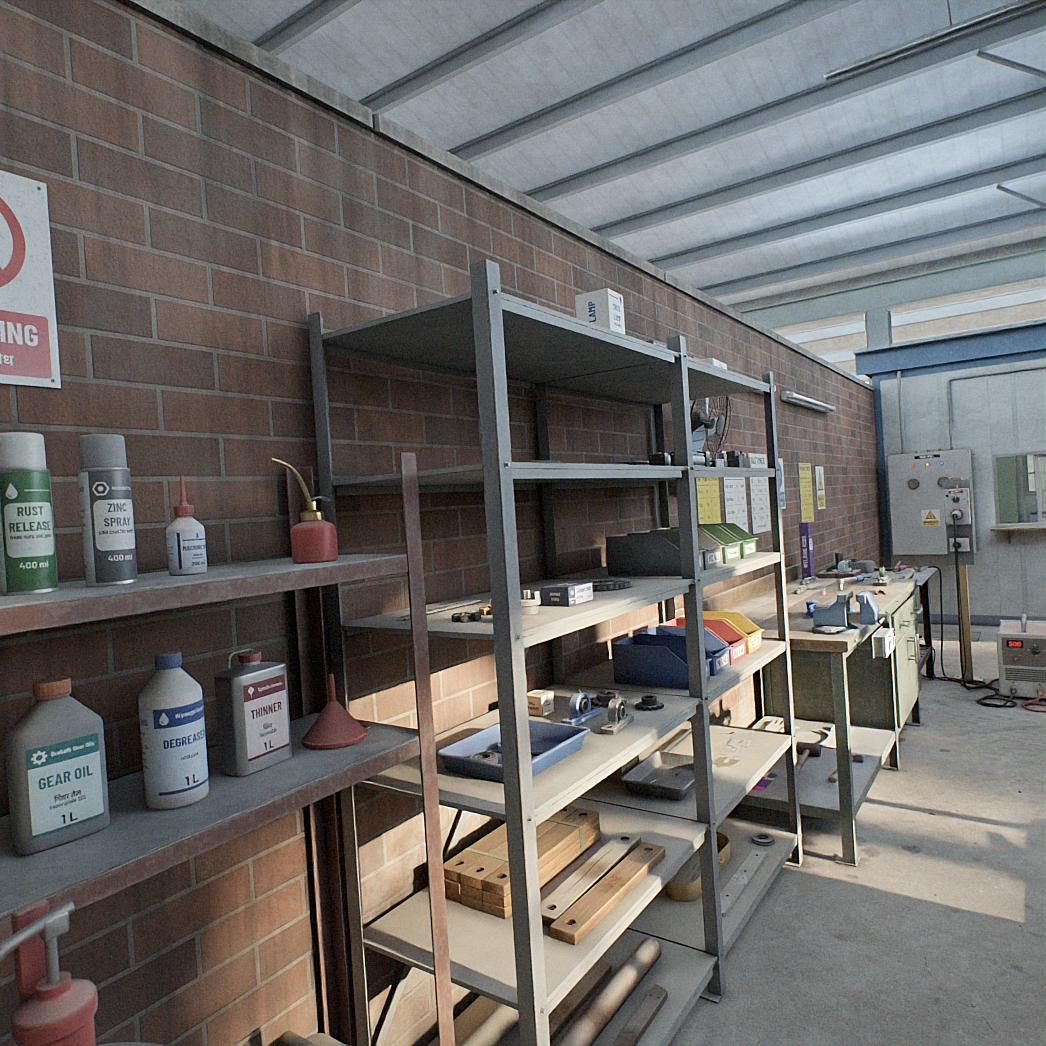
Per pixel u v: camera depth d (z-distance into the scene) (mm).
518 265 2353
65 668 1208
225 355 1477
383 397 1833
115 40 1325
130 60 1346
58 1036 660
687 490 2082
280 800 1114
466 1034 1847
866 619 2836
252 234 1542
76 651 1223
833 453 5958
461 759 1575
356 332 1563
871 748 3436
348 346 1684
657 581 2077
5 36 1180
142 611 957
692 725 2106
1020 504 9840
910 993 2063
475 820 2048
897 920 2412
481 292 1348
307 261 1658
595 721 1929
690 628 2096
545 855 1813
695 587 2082
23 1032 654
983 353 6986
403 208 1925
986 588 7117
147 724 1085
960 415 7174
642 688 2236
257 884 1480
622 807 2242
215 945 1400
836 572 4887
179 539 1161
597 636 2658
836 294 11699
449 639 1994
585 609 1618
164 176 1389
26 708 1160
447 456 2023
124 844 976
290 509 1558
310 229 1669
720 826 2914
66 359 1232
